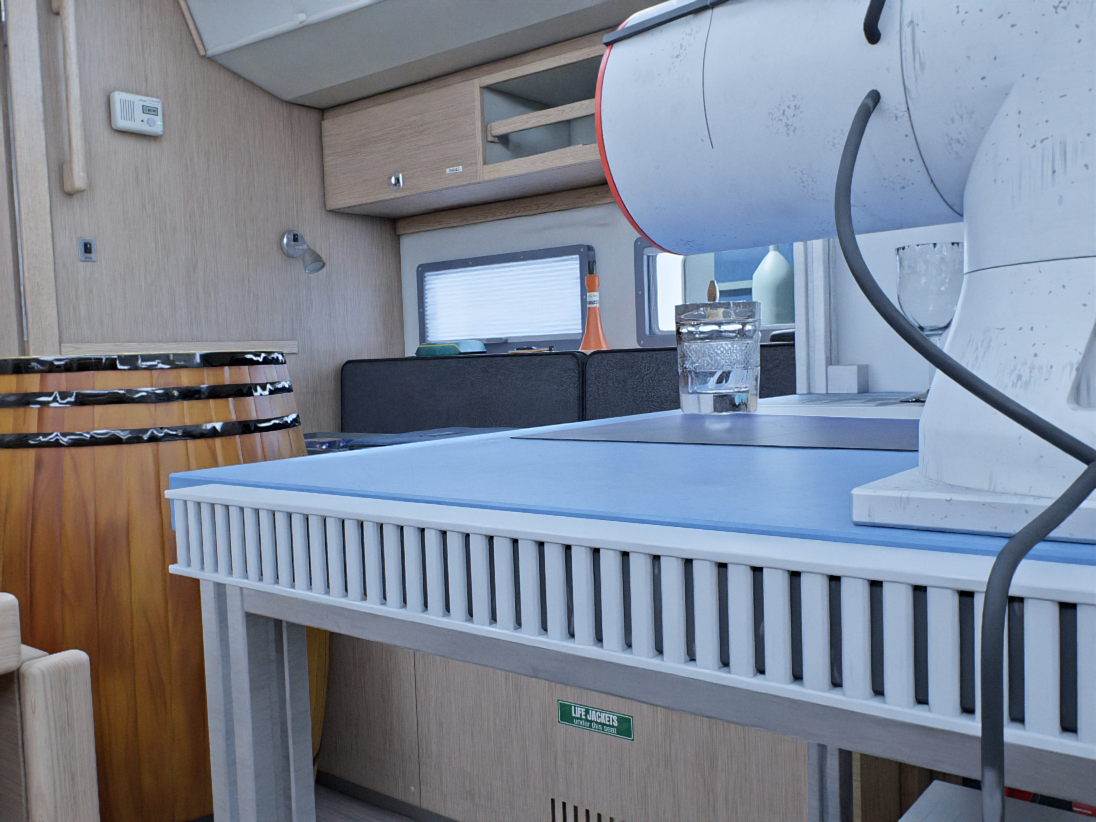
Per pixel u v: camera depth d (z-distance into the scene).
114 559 1.449
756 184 0.393
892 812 1.412
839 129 0.357
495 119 2.405
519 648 0.423
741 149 0.387
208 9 2.359
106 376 1.475
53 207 2.150
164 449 1.492
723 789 1.445
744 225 0.418
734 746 1.429
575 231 2.550
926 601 0.276
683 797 1.490
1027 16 0.304
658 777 1.515
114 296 2.260
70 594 1.438
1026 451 0.299
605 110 0.427
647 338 2.396
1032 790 0.297
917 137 0.342
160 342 2.344
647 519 0.365
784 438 0.636
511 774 1.707
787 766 1.378
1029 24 0.304
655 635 0.334
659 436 0.686
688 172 0.409
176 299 2.383
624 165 0.428
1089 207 0.295
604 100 0.428
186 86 2.399
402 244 2.950
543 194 2.594
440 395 2.510
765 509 0.369
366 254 2.853
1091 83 0.292
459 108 2.395
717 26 0.390
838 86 0.351
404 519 0.403
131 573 1.454
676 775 1.495
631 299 2.458
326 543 0.442
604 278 2.504
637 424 0.808
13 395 1.474
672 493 0.419
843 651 0.290
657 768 1.515
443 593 0.396
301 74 2.462
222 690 0.573
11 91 2.075
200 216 2.431
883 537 0.311
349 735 1.974
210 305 2.455
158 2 2.339
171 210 2.370
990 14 0.312
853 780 1.319
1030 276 0.311
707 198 0.412
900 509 0.318
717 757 1.448
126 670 1.453
